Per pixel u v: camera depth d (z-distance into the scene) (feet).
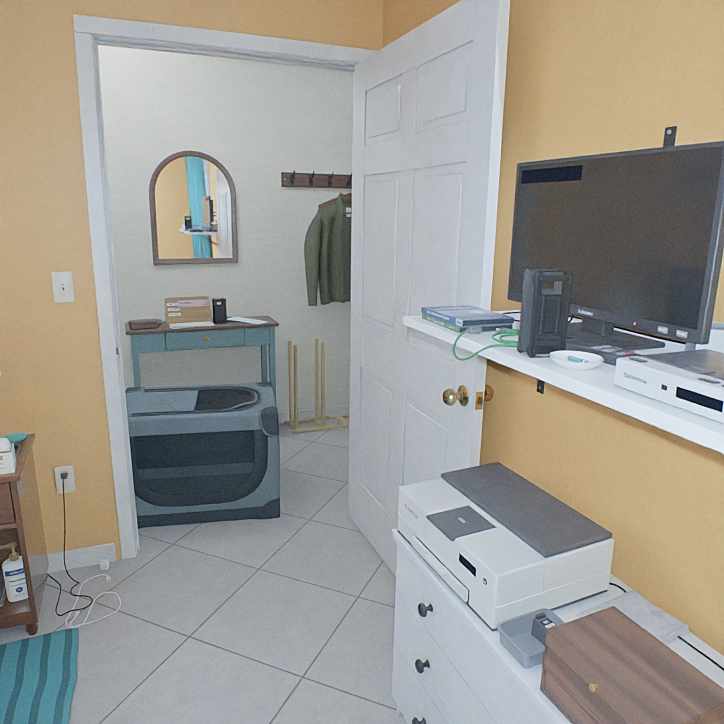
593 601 4.231
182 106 11.273
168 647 6.498
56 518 7.699
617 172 3.605
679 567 4.095
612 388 2.855
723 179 2.966
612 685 2.905
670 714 2.727
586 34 4.502
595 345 3.495
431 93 5.975
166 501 8.916
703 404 2.422
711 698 2.819
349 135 12.640
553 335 3.425
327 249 12.815
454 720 4.431
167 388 10.077
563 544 4.051
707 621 3.908
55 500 7.641
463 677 4.251
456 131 5.589
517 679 3.541
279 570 7.978
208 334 11.537
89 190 6.912
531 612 3.908
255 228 12.354
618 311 3.691
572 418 5.013
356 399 8.669
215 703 5.756
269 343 12.056
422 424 6.755
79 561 7.909
